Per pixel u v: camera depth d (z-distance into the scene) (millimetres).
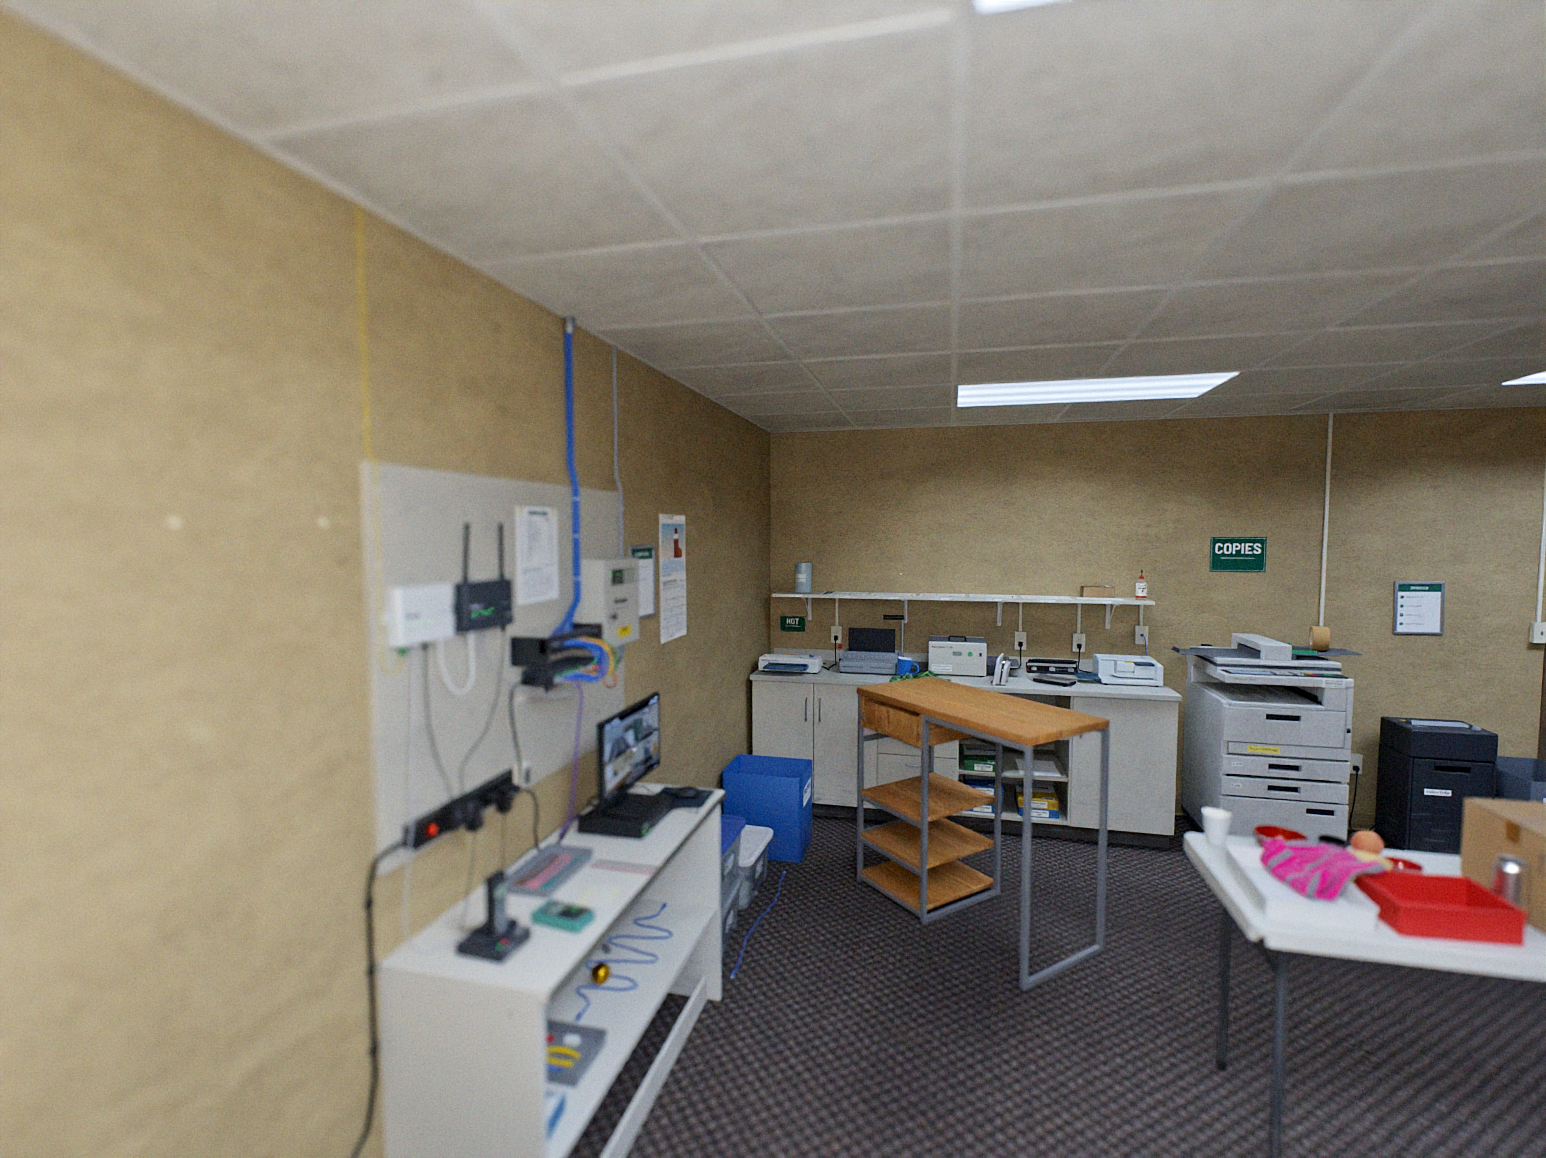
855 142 1271
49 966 1000
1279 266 1864
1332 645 4202
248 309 1269
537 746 2148
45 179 983
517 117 1194
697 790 2557
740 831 3048
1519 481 3943
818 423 4535
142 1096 1118
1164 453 4352
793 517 4920
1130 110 1176
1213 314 2273
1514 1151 2025
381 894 1587
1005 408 3986
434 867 1750
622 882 1945
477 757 1874
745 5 947
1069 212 1551
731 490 4072
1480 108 1171
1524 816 1918
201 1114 1208
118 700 1079
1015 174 1386
